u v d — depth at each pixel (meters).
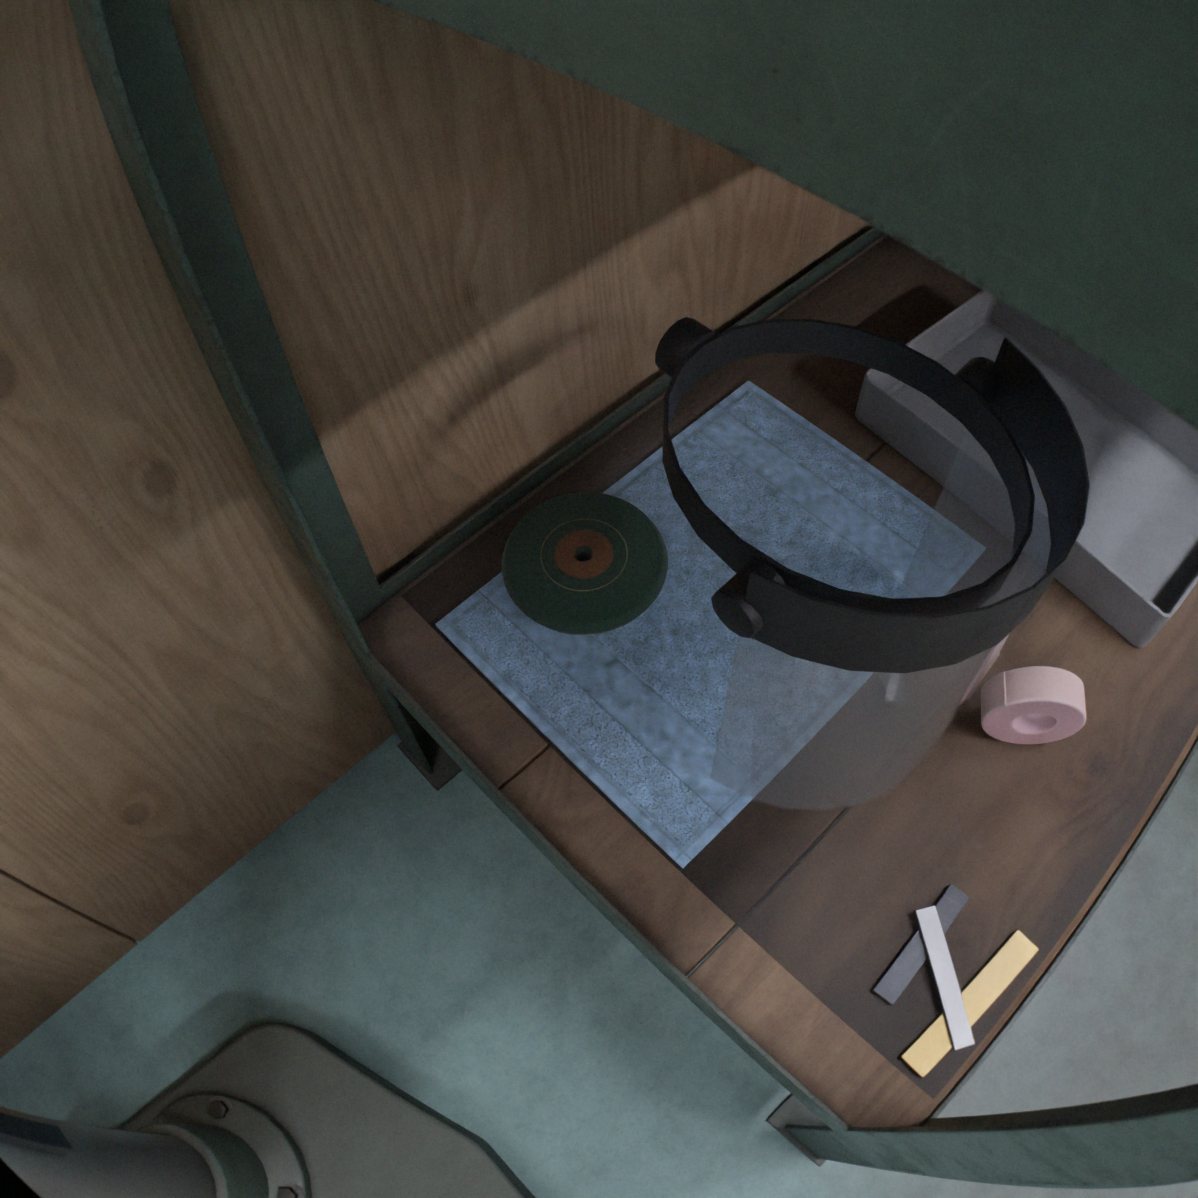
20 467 0.396
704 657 0.635
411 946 0.744
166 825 0.660
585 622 0.631
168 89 0.323
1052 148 0.106
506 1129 0.659
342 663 0.710
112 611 0.498
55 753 0.524
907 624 0.373
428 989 0.724
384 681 0.647
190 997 0.713
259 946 0.741
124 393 0.420
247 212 0.410
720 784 0.584
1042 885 0.541
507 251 0.562
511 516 0.710
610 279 0.657
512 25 0.169
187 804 0.665
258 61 0.360
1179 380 0.112
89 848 0.602
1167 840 0.766
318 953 0.739
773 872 0.556
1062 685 0.545
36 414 0.387
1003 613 0.382
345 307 0.496
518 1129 0.659
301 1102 0.629
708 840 0.564
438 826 0.804
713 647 0.639
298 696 0.693
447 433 0.633
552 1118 0.664
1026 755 0.591
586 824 0.577
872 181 0.133
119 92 0.277
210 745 0.645
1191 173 0.092
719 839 0.569
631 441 0.749
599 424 0.741
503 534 0.701
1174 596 0.652
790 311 0.833
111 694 0.536
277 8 0.347
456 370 0.599
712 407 0.768
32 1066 0.659
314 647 0.670
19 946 0.595
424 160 0.469
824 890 0.548
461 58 0.440
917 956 0.518
